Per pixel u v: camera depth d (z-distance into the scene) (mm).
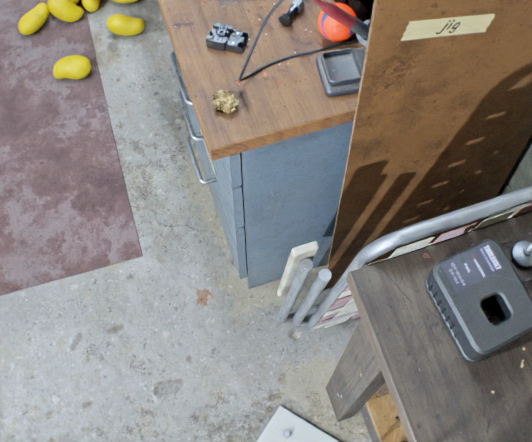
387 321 912
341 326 1729
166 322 1733
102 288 1768
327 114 1085
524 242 942
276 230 1469
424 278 936
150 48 2069
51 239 1819
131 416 1639
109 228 1831
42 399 1652
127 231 1828
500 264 879
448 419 859
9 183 1886
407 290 929
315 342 1713
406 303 922
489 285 868
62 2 2040
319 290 1220
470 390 874
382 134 1150
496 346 838
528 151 1417
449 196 1489
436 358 892
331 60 1107
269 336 1719
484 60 1043
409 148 1227
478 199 1564
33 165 1908
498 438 848
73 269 1785
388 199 1395
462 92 1110
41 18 2055
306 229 1521
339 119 1102
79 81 2020
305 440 1605
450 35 956
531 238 959
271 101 1095
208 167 1613
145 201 1866
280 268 1702
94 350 1704
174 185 1884
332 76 1095
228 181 1259
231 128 1075
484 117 1213
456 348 897
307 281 1776
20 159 1916
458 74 1056
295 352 1703
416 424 858
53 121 1965
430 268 942
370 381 1148
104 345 1709
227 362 1693
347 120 1114
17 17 2125
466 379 880
